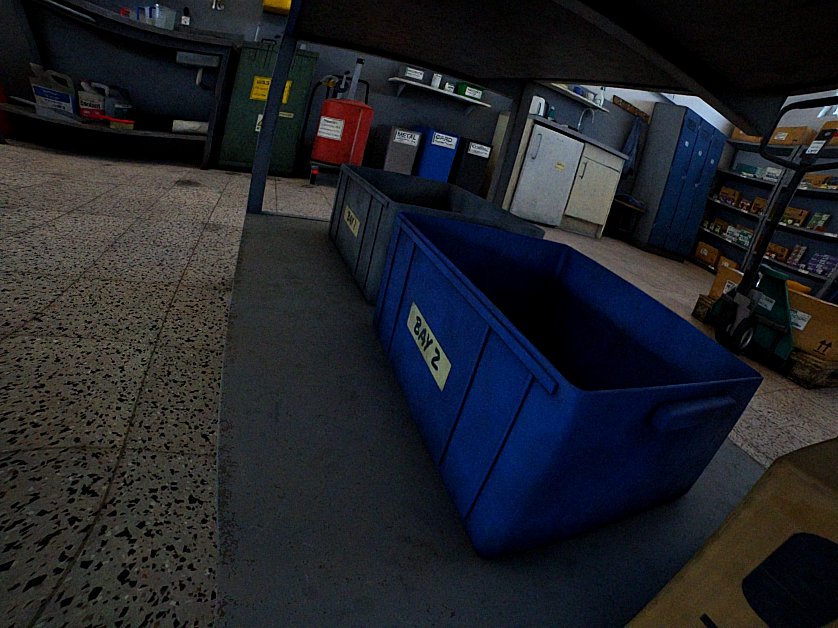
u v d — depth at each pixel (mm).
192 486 486
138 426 542
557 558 296
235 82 2333
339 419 406
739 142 4568
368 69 3082
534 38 511
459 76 1022
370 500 321
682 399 272
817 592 135
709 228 5140
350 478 338
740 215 4958
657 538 328
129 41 2340
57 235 1050
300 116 2601
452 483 339
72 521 384
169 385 655
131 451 495
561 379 234
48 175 1619
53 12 2181
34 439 458
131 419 548
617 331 549
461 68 928
